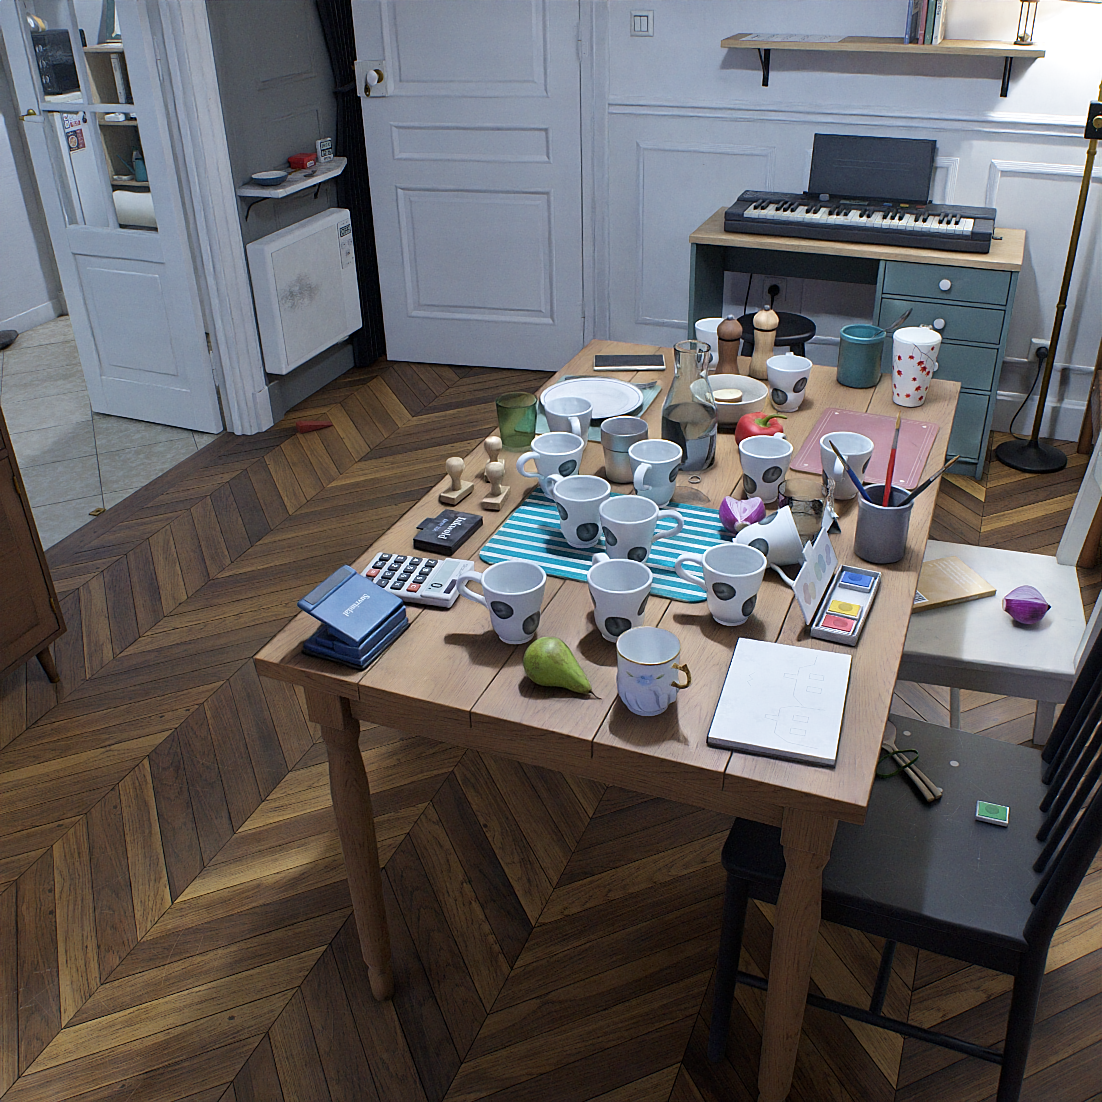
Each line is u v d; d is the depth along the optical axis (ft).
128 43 10.728
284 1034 5.934
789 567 5.318
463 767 7.782
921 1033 5.081
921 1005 5.988
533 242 13.456
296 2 12.153
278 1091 5.638
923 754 5.562
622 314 13.551
